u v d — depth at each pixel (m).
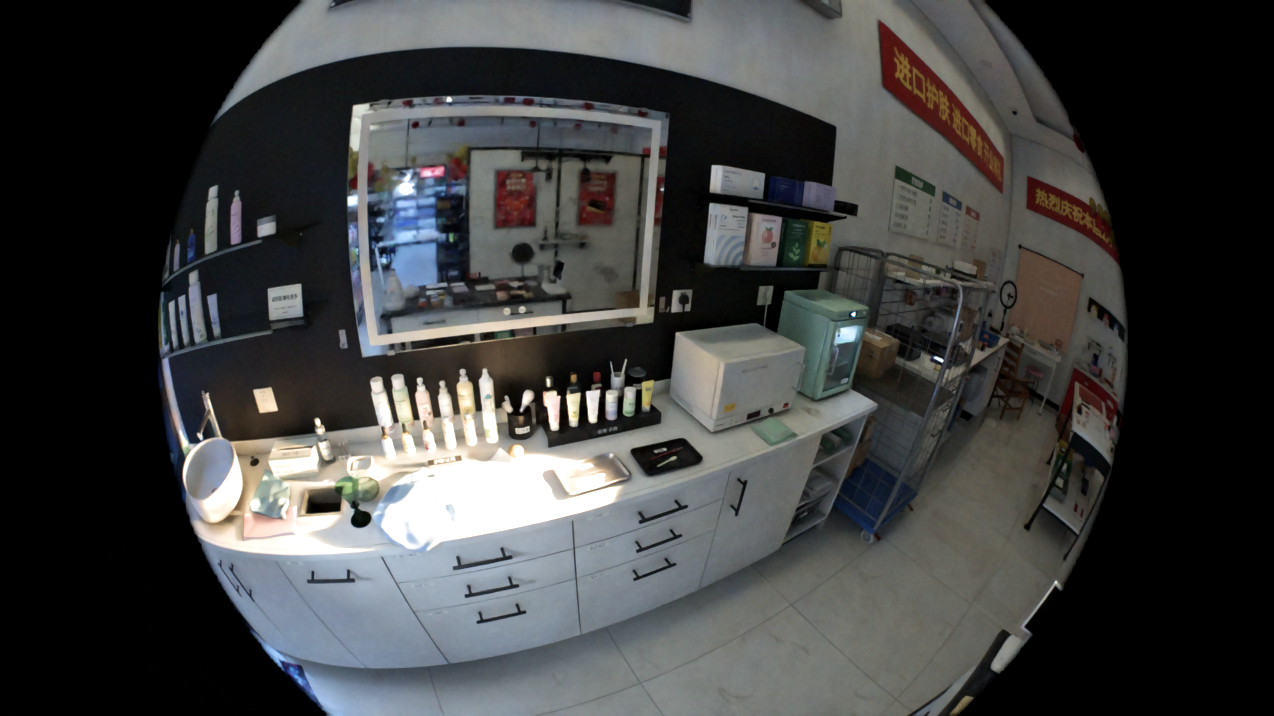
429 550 0.874
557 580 1.131
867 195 1.941
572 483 1.138
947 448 2.761
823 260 1.607
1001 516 1.882
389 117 0.850
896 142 1.936
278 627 0.645
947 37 1.903
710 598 1.630
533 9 0.926
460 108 0.942
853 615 1.458
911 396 1.765
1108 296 2.156
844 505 1.996
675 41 1.174
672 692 1.163
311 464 0.931
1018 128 2.921
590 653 1.322
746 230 1.414
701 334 1.569
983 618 1.160
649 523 1.220
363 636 0.848
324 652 0.776
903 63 1.742
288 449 0.947
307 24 0.534
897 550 1.818
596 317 1.402
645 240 1.383
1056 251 3.117
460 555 0.926
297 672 0.635
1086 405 1.605
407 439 1.069
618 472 1.204
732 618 1.518
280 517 0.736
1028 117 2.359
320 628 0.753
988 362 2.942
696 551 1.423
